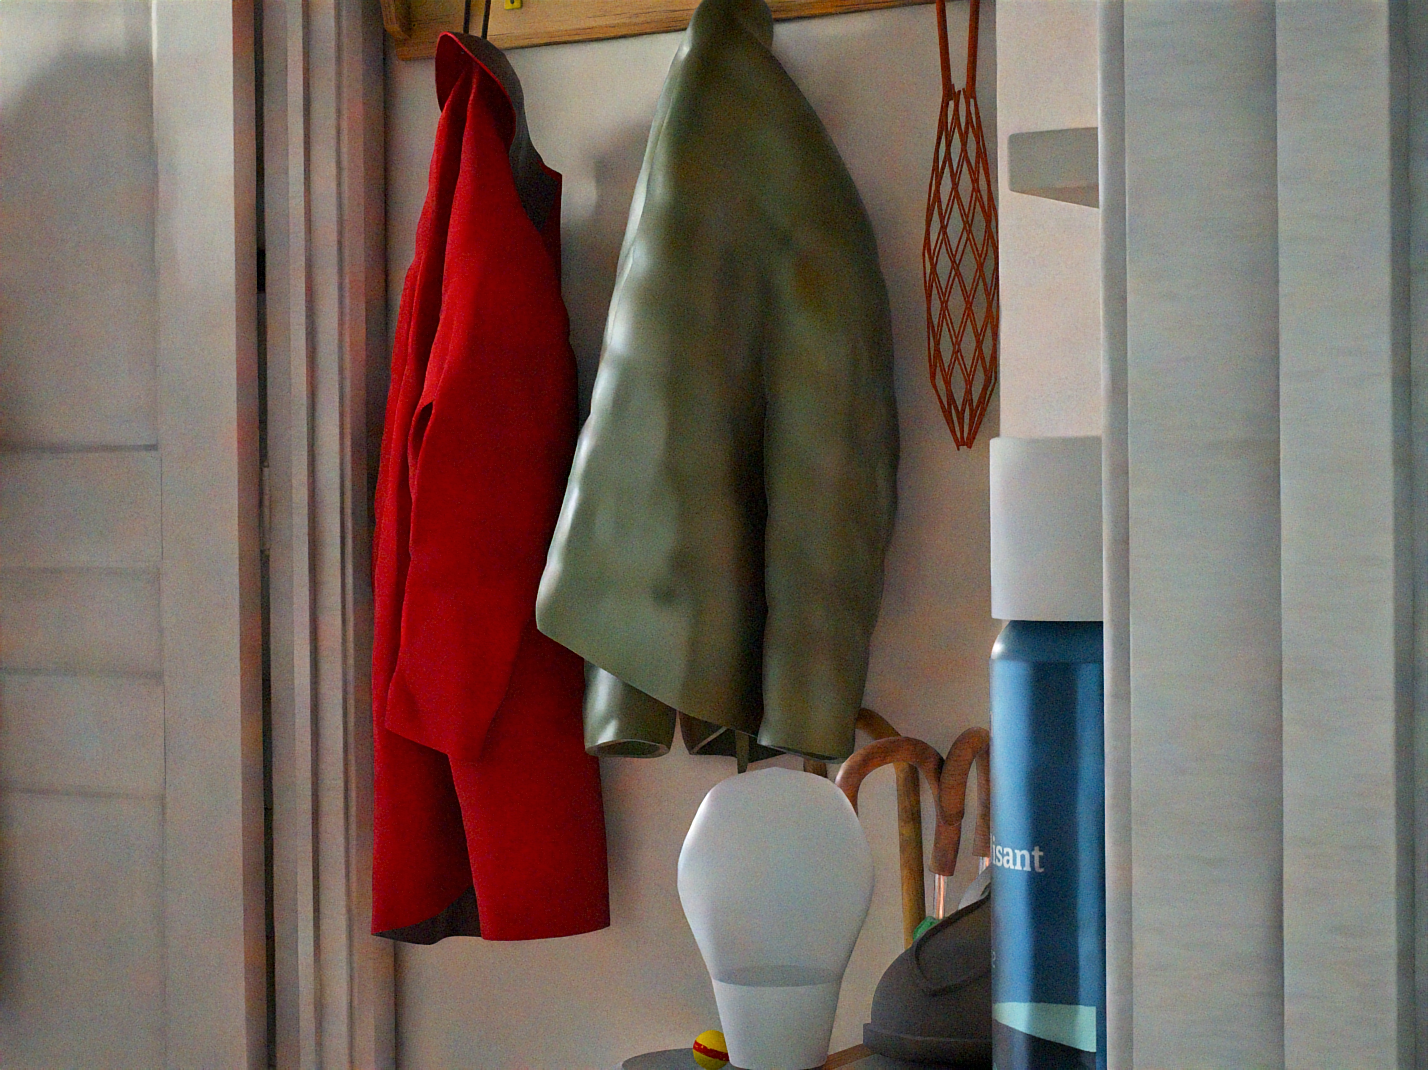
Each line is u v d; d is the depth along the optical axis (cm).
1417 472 53.9
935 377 286.8
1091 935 70.0
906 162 292.3
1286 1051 54.1
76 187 334.4
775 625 280.0
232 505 323.4
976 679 289.1
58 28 335.4
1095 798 69.9
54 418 336.6
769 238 285.1
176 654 327.7
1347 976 53.5
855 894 79.5
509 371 299.2
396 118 325.6
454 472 299.1
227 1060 325.1
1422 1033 54.0
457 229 301.9
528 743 301.4
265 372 335.0
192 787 326.9
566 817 303.3
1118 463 57.9
